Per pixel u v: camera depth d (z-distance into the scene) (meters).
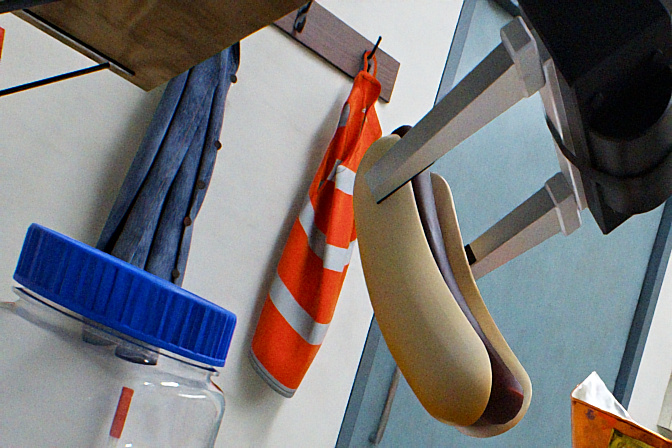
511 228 0.451
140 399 2.144
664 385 3.229
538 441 2.976
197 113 1.999
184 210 2.003
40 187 1.956
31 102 1.924
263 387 2.325
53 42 1.933
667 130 0.390
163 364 2.165
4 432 1.980
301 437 2.408
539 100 2.786
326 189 2.287
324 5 2.281
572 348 3.009
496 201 2.742
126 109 2.038
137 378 2.133
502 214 2.762
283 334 2.233
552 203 0.451
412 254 0.379
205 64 2.010
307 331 2.241
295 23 2.223
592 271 3.015
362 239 0.396
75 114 1.977
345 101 2.225
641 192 0.409
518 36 0.373
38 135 1.940
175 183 1.992
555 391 2.990
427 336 0.361
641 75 0.386
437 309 0.365
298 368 2.233
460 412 0.362
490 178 2.717
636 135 0.381
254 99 2.208
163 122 1.952
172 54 1.211
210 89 2.015
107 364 2.089
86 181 2.009
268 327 2.220
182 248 2.000
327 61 2.299
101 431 2.101
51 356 2.016
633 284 3.137
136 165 1.945
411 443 2.679
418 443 2.694
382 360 2.581
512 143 2.748
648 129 0.381
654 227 3.160
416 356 0.364
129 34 1.211
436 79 2.503
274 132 2.249
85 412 2.075
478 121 0.386
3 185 1.914
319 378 2.416
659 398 3.223
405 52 2.434
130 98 2.039
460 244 0.429
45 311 1.996
